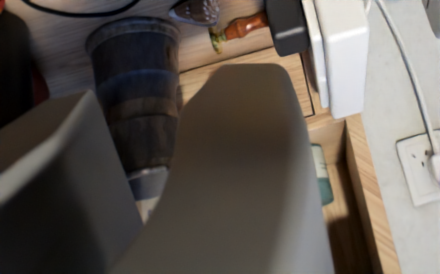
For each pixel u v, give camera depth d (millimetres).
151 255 74
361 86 490
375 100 814
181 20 503
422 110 803
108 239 129
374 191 551
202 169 89
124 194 145
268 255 70
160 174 519
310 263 80
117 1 470
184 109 110
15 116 400
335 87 473
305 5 414
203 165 90
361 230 725
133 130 457
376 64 837
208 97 115
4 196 99
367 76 830
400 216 744
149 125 462
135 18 496
